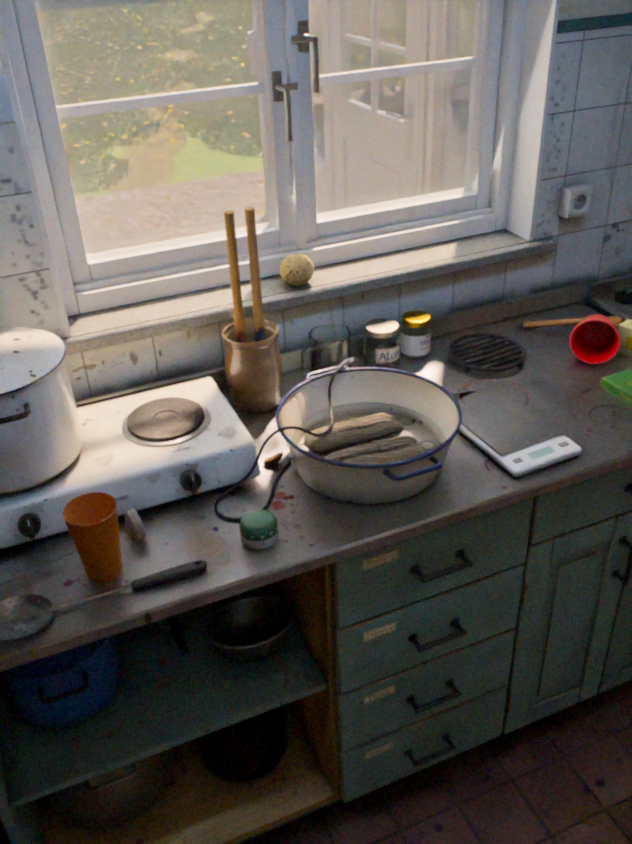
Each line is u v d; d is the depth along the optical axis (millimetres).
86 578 1307
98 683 1515
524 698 1853
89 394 1717
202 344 1766
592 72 1825
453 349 1926
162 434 1488
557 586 1689
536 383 1775
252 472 1490
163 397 1628
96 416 1576
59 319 1611
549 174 1915
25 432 1310
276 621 1705
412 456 1491
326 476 1410
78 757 1469
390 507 1429
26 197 1475
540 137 1856
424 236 1979
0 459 1312
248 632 1707
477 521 1479
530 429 1579
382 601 1482
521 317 2059
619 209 2055
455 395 1746
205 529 1399
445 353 1911
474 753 1965
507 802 1855
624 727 2010
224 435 1500
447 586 1537
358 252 1926
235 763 1764
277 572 1310
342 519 1407
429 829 1808
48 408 1329
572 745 1973
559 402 1704
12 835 1423
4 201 1463
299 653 1654
